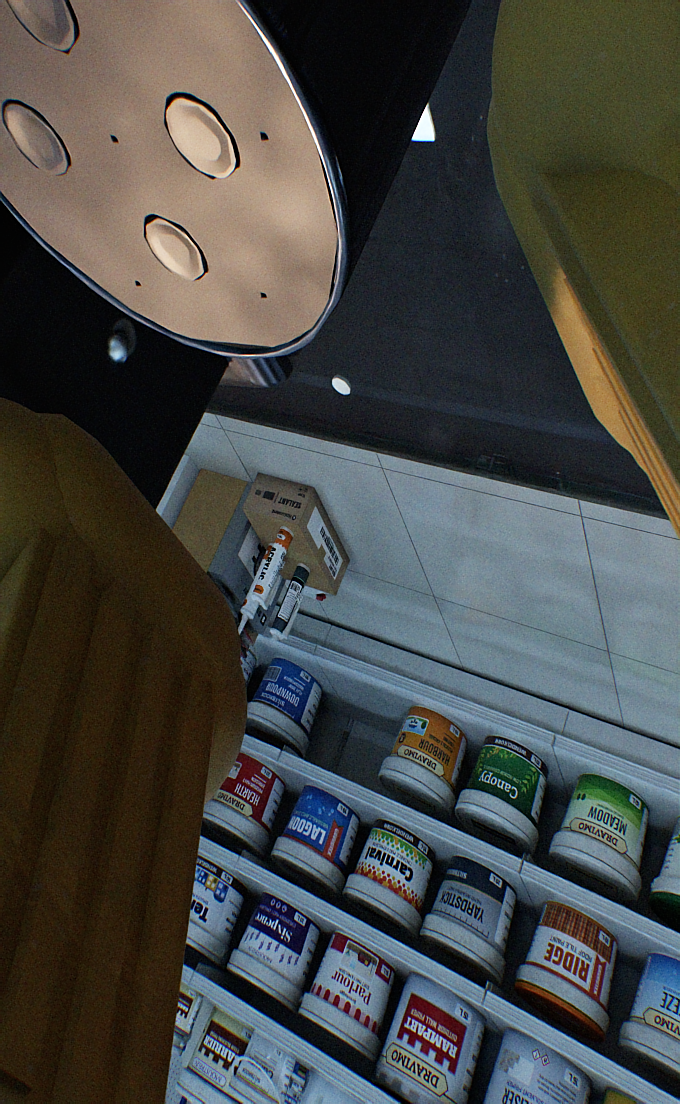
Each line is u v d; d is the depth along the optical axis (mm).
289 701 3904
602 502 2392
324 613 3842
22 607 66
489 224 372
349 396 508
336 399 517
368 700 3886
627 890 3165
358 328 461
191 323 195
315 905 3388
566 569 2706
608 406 68
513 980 3478
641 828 3219
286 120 141
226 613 84
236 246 169
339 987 3280
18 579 67
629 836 3177
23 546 69
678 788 3097
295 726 3879
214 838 4152
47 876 60
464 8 183
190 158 158
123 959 65
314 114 138
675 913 3090
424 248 399
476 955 3180
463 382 452
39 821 62
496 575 2927
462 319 420
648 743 3214
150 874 69
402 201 386
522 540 2705
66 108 164
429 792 3460
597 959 3081
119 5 141
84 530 72
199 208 166
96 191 178
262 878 3503
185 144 156
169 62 144
